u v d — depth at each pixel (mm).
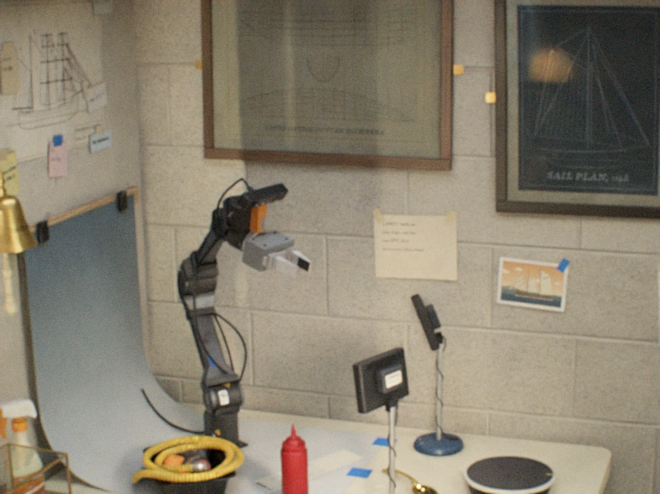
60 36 2681
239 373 3129
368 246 2934
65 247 2722
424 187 2854
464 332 2903
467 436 2925
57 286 2698
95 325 2868
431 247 2878
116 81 2942
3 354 2555
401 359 2417
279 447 2875
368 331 2984
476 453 2821
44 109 2645
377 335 2979
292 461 2441
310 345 3044
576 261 2774
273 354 3084
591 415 2844
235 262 3060
